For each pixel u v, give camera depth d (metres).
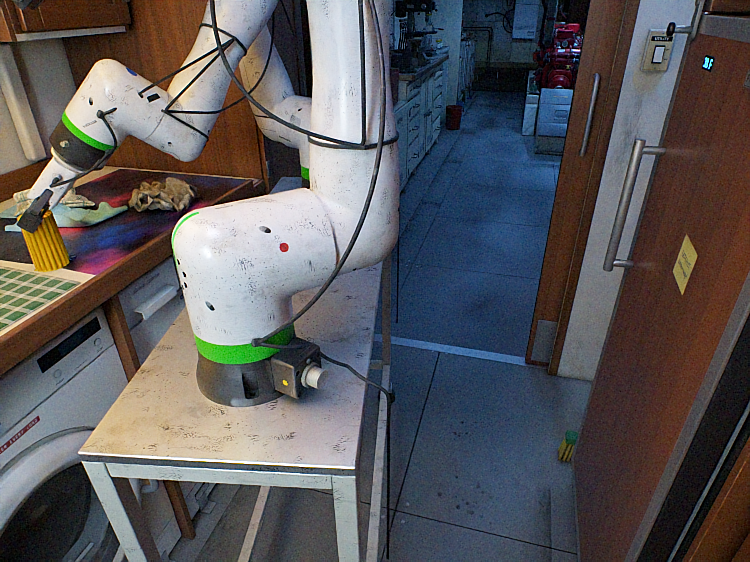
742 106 0.656
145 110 0.872
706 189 0.745
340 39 0.546
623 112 1.512
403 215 3.590
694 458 0.699
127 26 1.370
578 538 1.266
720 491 0.705
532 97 5.810
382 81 0.452
